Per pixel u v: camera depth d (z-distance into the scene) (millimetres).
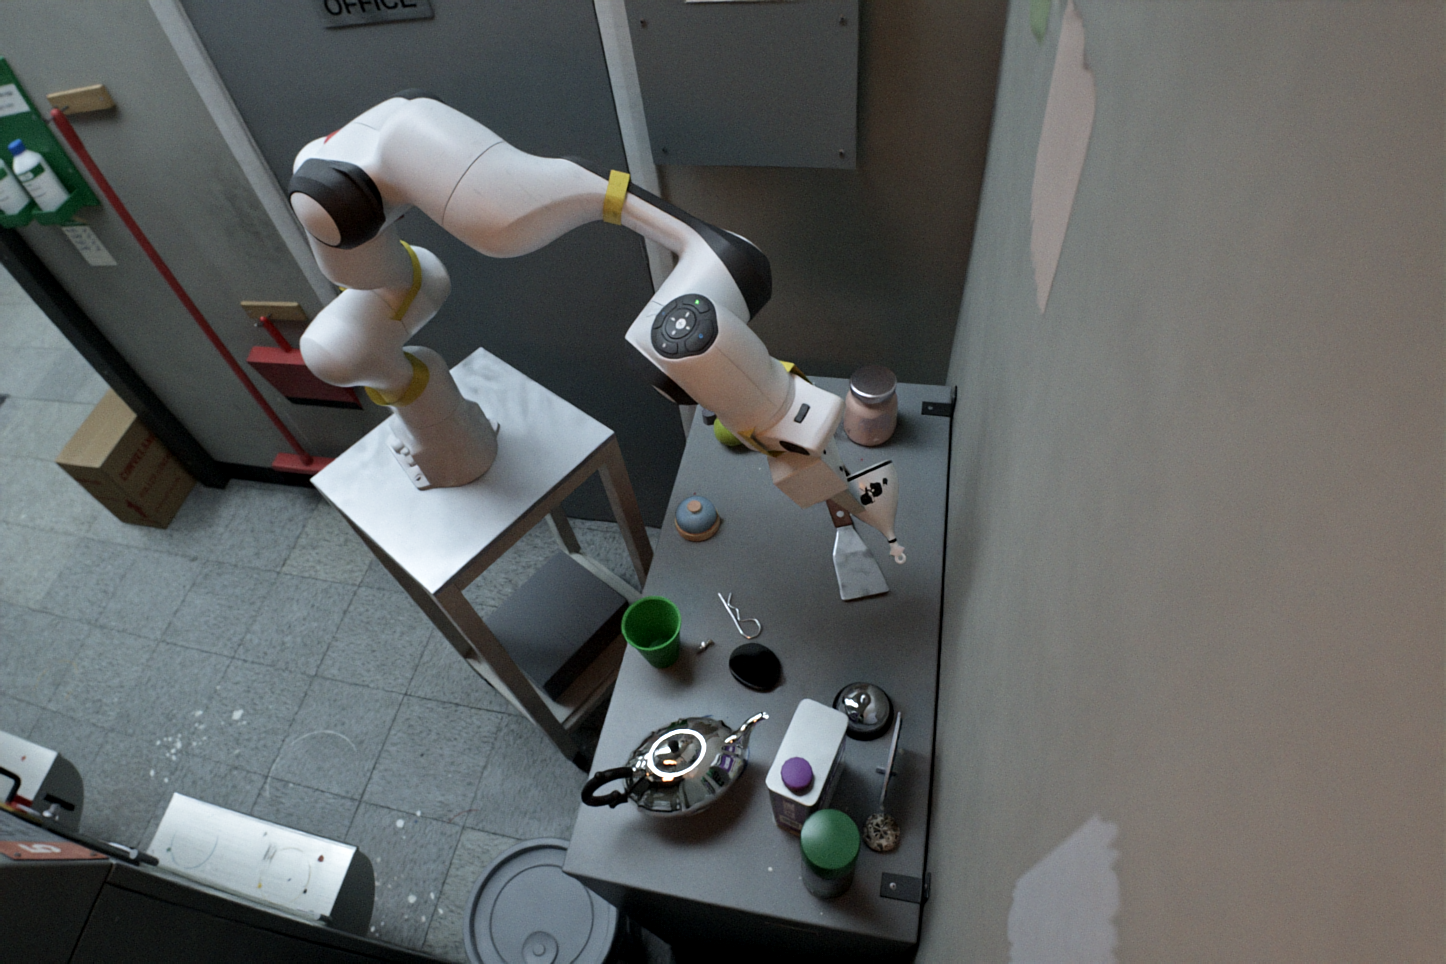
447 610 1296
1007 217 892
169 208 1700
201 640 2349
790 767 876
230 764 2099
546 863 1537
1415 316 152
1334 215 189
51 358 3333
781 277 1534
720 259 791
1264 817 195
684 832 1027
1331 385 187
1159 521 309
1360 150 175
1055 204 596
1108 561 373
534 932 1459
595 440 1400
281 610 2384
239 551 2539
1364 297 173
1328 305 190
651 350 740
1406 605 148
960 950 637
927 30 1105
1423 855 129
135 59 1380
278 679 2243
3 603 2523
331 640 2303
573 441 1404
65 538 2667
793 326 1631
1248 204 244
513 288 1710
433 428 1274
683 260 813
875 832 981
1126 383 373
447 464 1338
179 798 1517
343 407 2163
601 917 1468
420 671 2213
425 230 1622
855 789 1036
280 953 1080
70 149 1597
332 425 2314
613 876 1003
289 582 2443
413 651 2253
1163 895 252
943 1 1066
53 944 714
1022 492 628
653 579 1259
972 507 955
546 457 1389
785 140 1201
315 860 1423
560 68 1272
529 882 1519
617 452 1446
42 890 705
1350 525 173
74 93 1452
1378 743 151
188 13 1287
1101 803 335
